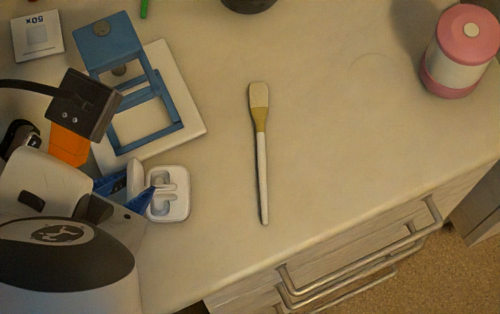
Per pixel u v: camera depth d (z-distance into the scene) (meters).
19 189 0.559
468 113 0.854
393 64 0.876
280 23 0.895
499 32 0.778
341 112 0.855
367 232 0.972
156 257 0.797
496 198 1.212
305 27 0.893
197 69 0.874
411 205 0.938
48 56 0.880
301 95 0.862
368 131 0.847
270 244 0.802
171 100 0.840
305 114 0.854
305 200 0.819
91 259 0.453
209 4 0.904
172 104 0.838
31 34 0.886
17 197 0.558
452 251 1.541
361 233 0.957
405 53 0.881
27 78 0.870
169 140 0.830
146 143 0.827
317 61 0.877
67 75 0.565
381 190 0.822
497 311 1.498
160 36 0.889
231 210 0.815
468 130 0.847
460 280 1.520
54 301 0.435
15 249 0.452
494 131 0.847
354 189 0.823
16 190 0.559
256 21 0.896
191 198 0.820
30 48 0.879
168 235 0.805
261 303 1.128
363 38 0.888
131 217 0.675
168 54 0.868
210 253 0.798
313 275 1.107
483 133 0.846
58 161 0.565
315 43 0.886
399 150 0.839
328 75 0.871
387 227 1.012
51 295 0.435
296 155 0.837
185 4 0.904
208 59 0.878
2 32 0.892
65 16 0.899
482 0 0.990
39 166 0.558
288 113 0.854
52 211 0.553
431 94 0.863
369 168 0.831
